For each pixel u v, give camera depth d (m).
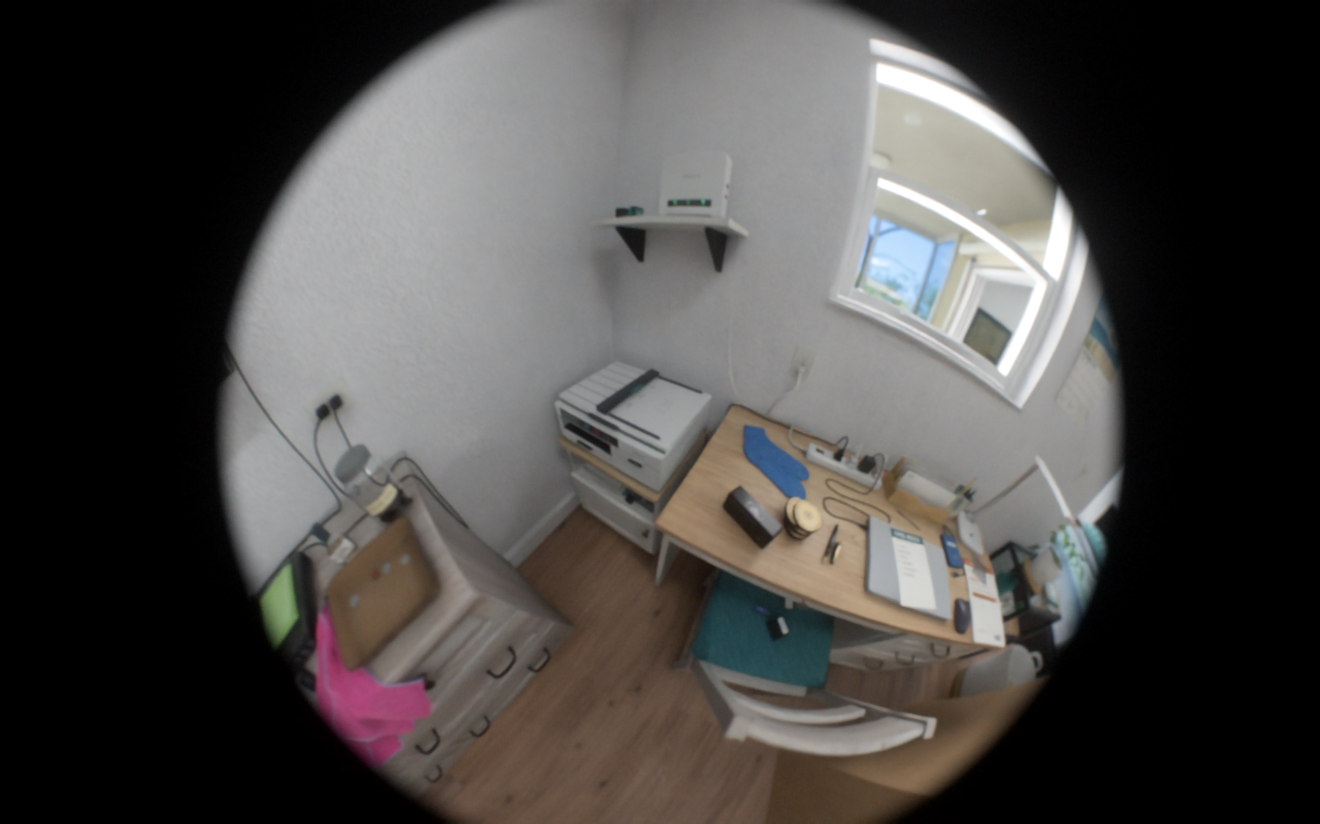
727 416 0.789
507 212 0.397
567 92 0.254
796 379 0.707
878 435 0.636
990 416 0.353
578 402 0.748
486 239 0.395
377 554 0.193
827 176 0.342
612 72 0.266
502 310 0.537
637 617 0.854
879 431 0.628
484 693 0.290
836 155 0.292
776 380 0.752
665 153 0.477
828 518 0.501
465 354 0.491
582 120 0.356
